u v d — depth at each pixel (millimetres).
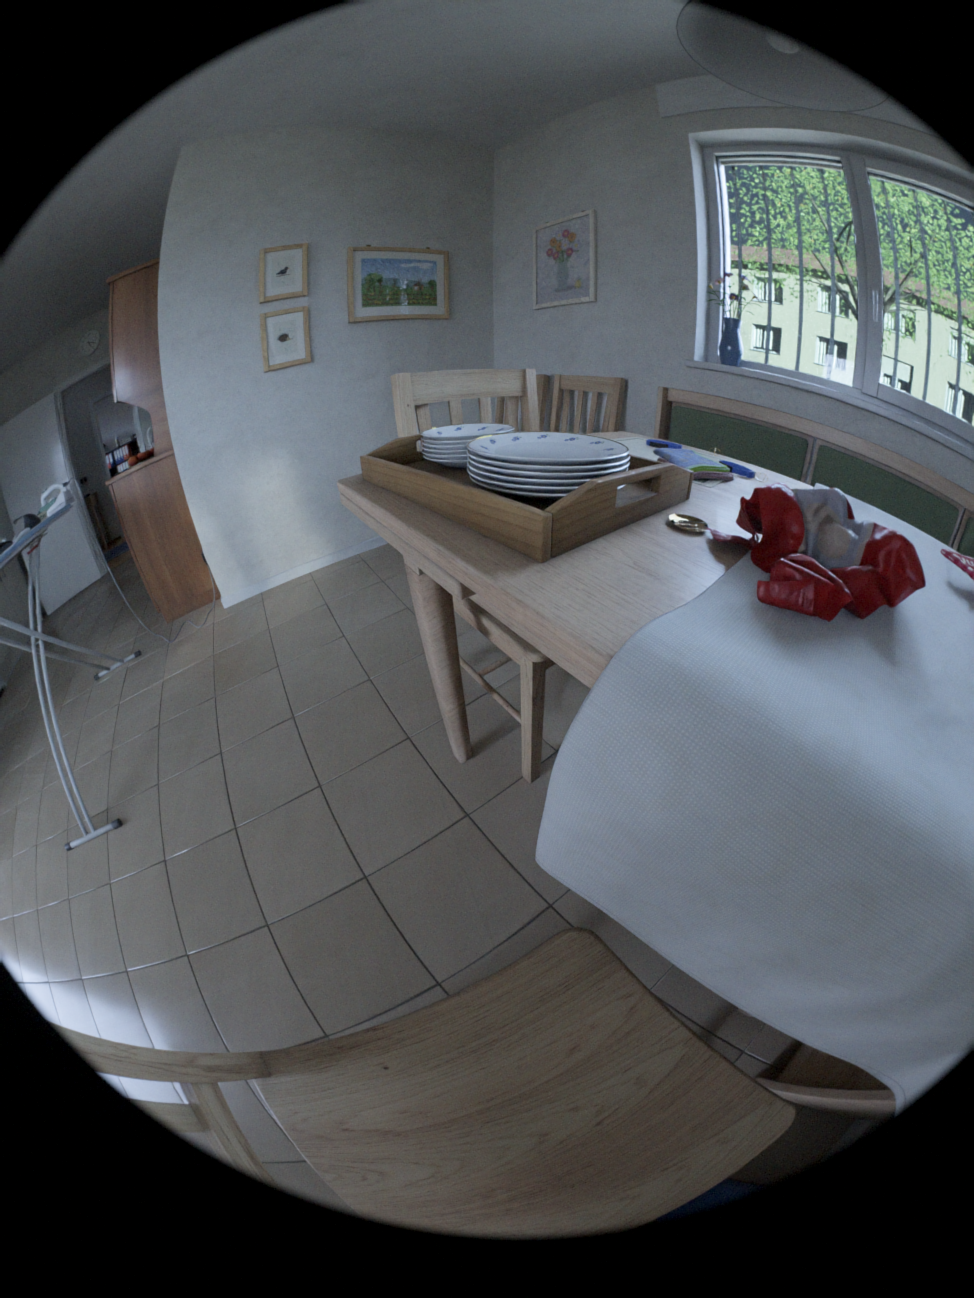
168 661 1183
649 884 177
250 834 678
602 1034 177
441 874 682
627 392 1430
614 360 1396
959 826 61
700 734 150
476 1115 94
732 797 132
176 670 1143
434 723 1055
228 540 1437
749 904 115
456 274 1499
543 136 811
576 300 1337
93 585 1862
